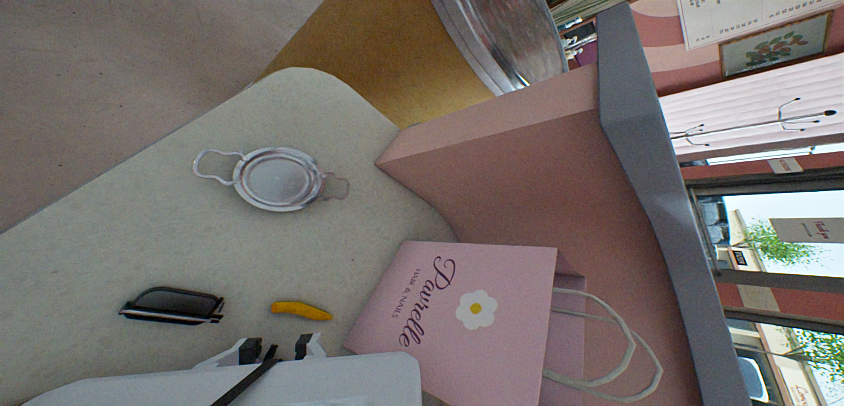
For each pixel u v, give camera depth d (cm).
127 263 19.9
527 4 59.7
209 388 14.7
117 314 19.1
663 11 223.0
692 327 25.5
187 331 21.4
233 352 19.2
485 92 45.9
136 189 21.1
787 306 133.3
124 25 80.2
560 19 172.4
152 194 21.7
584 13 161.6
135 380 15.4
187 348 21.2
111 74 76.0
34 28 68.0
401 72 47.5
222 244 24.1
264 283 25.7
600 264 33.9
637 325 31.0
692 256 24.8
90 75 73.1
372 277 34.0
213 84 93.1
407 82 48.7
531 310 21.8
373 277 34.1
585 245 34.4
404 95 51.5
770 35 216.1
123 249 20.0
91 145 70.5
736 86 231.3
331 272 30.5
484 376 19.9
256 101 28.8
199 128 24.8
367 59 49.1
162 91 83.0
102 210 19.6
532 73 51.5
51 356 16.9
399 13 41.3
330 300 29.8
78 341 17.7
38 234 17.5
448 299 26.9
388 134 41.3
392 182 39.8
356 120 37.6
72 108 69.6
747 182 187.9
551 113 22.8
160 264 21.1
